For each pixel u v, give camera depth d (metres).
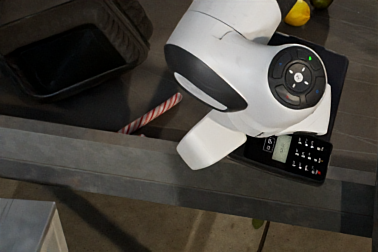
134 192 1.639
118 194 1.651
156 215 2.478
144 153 1.565
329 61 1.463
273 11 1.135
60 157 1.615
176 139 1.670
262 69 1.081
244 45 1.095
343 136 1.673
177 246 2.411
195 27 1.106
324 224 1.593
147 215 2.478
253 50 1.091
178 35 1.112
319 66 1.101
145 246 2.412
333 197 1.543
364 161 1.634
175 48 1.106
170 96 1.742
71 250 2.406
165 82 1.767
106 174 1.623
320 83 1.101
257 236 2.430
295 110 1.091
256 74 1.084
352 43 1.837
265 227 2.452
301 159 1.368
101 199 2.515
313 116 1.245
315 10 1.903
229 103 1.119
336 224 1.586
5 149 1.630
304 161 1.368
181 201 1.629
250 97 1.109
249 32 1.116
